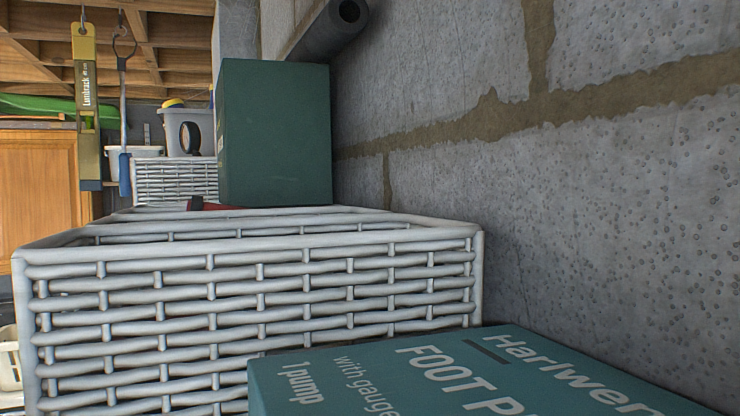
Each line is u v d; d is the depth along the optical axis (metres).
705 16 0.186
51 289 0.235
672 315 0.203
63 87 2.527
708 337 0.189
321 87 0.609
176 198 0.879
